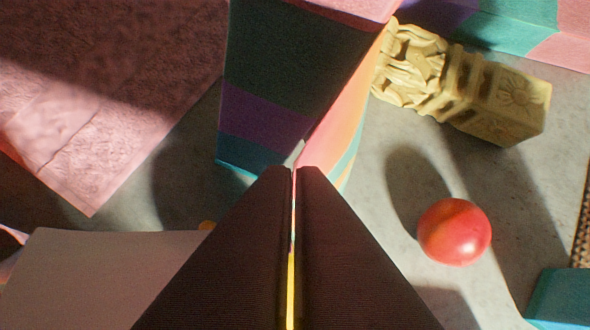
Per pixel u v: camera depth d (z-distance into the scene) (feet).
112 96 1.223
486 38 1.434
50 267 0.535
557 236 1.375
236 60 0.639
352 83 0.402
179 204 1.203
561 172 1.428
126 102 1.226
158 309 0.203
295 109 0.724
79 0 1.269
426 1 1.312
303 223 0.270
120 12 1.283
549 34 1.363
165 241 0.760
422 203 1.323
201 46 1.302
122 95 1.228
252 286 0.217
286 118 0.772
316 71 0.590
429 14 1.367
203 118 1.268
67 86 1.208
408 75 1.221
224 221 0.268
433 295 1.266
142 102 1.233
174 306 0.204
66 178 1.155
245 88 0.717
